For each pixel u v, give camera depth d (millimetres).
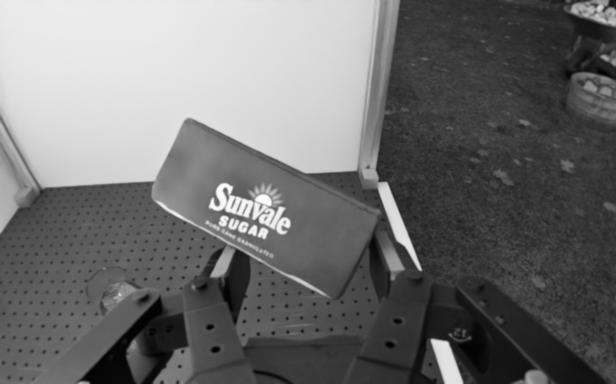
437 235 1692
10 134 767
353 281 665
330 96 787
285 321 604
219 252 151
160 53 697
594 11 2947
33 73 694
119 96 750
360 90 782
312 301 633
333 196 133
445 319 108
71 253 721
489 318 92
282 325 598
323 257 132
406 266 131
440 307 108
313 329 592
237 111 796
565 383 68
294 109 802
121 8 632
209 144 140
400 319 87
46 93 727
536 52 3843
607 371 1139
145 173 891
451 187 1969
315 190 134
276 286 659
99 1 619
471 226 1727
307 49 715
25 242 744
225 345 81
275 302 633
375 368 69
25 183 844
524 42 4115
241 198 137
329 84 768
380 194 862
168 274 682
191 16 655
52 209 829
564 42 4237
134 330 98
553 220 1748
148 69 717
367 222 132
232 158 138
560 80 3183
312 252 133
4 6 596
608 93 2409
